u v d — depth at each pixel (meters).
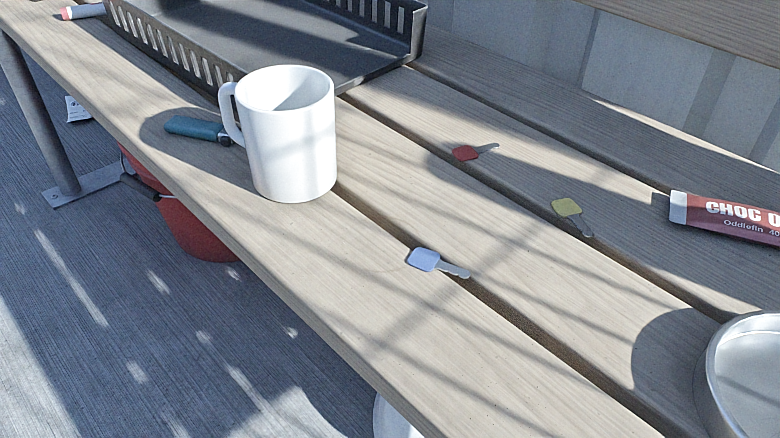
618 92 0.793
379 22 0.763
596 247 0.495
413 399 0.373
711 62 0.689
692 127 0.749
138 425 0.850
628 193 0.533
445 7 0.982
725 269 0.462
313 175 0.501
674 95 0.737
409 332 0.412
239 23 0.794
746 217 0.482
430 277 0.451
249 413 0.866
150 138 0.590
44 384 0.899
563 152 0.581
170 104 0.640
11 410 0.866
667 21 0.570
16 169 1.308
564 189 0.536
